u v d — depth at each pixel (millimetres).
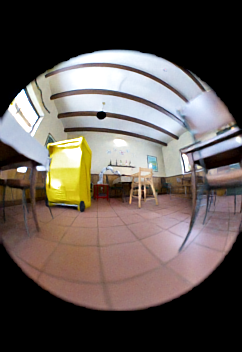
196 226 419
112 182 3381
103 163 3362
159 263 212
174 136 2875
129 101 1603
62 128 2329
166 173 4149
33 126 872
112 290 83
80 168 1192
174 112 1626
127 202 2201
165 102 1344
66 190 1131
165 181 3941
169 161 3870
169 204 1535
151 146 4172
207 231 264
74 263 210
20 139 158
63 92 820
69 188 1158
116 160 3438
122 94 1260
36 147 338
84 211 1228
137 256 304
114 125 2819
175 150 3352
